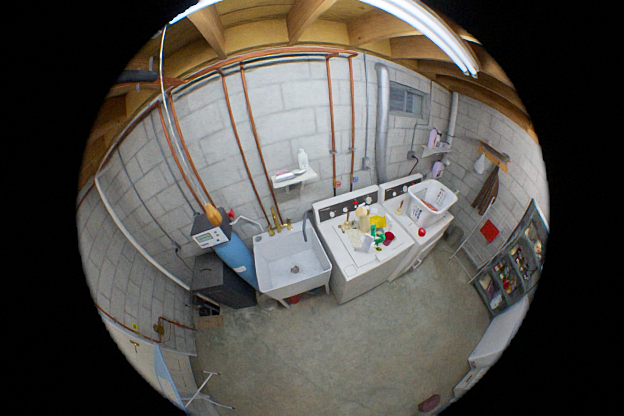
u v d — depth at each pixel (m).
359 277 0.958
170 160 0.659
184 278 1.403
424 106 1.094
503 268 0.604
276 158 1.001
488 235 0.902
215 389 0.504
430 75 0.694
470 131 0.987
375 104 0.937
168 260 1.126
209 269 1.082
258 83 0.624
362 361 0.959
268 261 1.454
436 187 1.218
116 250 0.431
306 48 0.456
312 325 1.373
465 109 0.880
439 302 1.212
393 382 0.627
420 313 1.208
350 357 1.024
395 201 1.418
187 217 0.975
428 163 1.668
